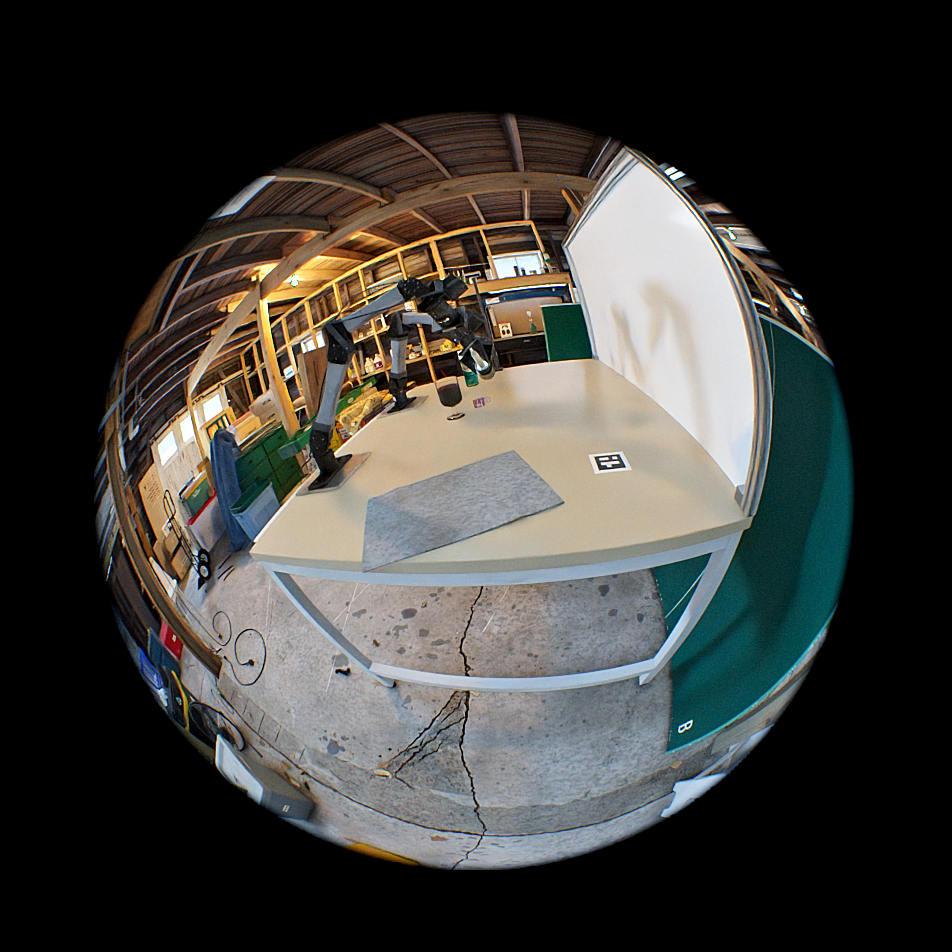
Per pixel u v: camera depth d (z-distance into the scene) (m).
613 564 0.390
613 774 0.379
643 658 0.844
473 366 0.986
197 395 3.221
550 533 0.417
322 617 0.752
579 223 0.615
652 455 0.516
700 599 0.424
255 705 0.750
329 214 1.196
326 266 2.964
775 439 0.381
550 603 1.256
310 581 1.736
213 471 2.251
